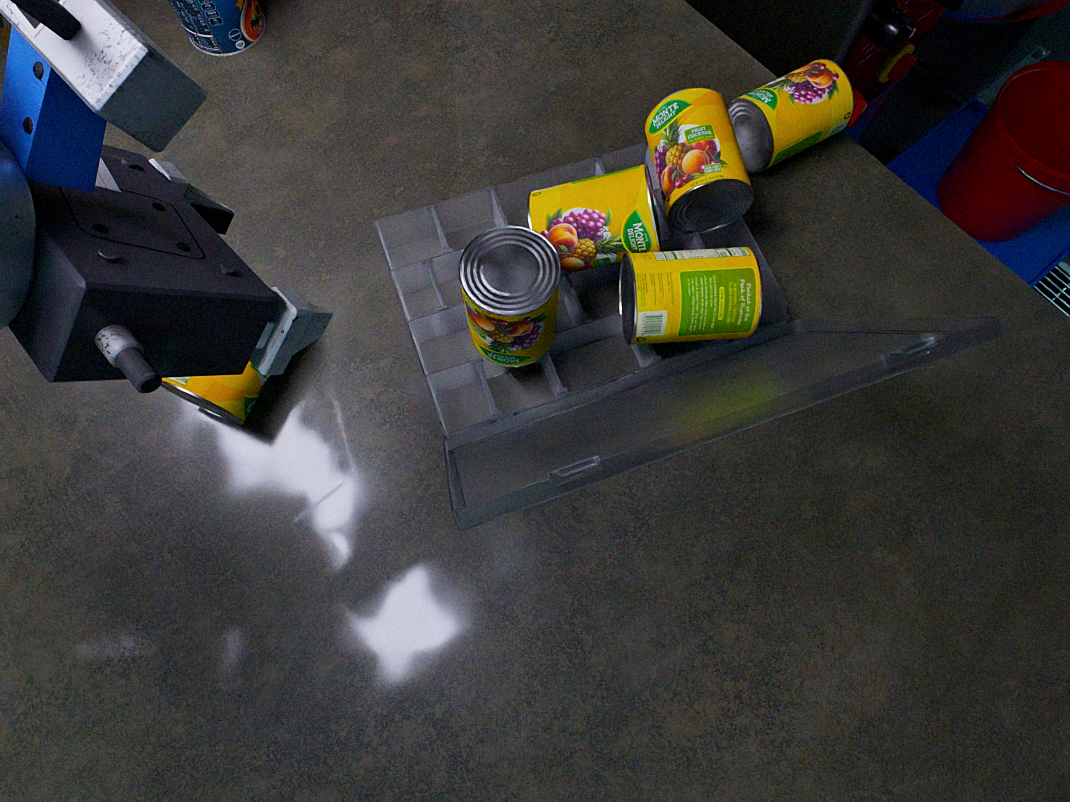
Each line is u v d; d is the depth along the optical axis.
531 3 0.783
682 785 0.524
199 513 0.587
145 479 0.597
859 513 0.595
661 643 0.558
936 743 0.536
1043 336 0.653
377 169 0.705
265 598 0.565
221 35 0.727
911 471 0.607
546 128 0.725
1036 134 1.414
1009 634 0.563
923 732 0.538
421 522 0.587
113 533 0.581
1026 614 0.568
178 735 0.531
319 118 0.726
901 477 0.606
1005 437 0.619
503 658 0.552
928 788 0.525
